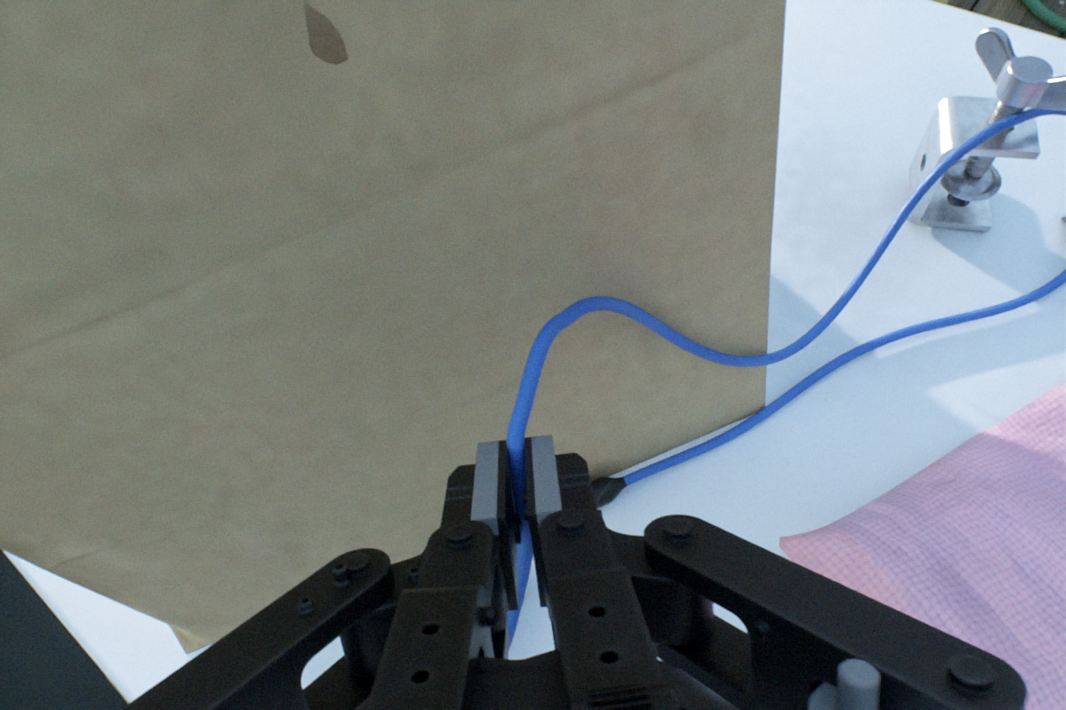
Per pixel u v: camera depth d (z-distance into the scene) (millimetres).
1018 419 281
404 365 209
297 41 133
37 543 218
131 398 183
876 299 319
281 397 201
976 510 245
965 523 242
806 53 397
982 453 270
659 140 186
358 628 122
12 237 140
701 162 198
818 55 395
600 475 295
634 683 87
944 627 220
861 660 92
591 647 94
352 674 128
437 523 280
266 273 167
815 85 385
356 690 124
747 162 206
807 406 301
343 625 116
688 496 291
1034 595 226
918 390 297
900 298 318
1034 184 335
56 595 312
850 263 330
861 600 103
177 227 151
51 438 185
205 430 201
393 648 98
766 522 281
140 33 122
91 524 218
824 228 341
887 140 360
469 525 132
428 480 258
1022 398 289
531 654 272
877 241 333
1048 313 304
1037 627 219
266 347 185
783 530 279
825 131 369
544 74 158
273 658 106
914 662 91
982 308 305
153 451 201
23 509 204
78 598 310
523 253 195
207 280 164
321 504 247
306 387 201
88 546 225
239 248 160
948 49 383
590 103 169
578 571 118
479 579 119
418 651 97
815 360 310
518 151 170
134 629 299
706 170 201
